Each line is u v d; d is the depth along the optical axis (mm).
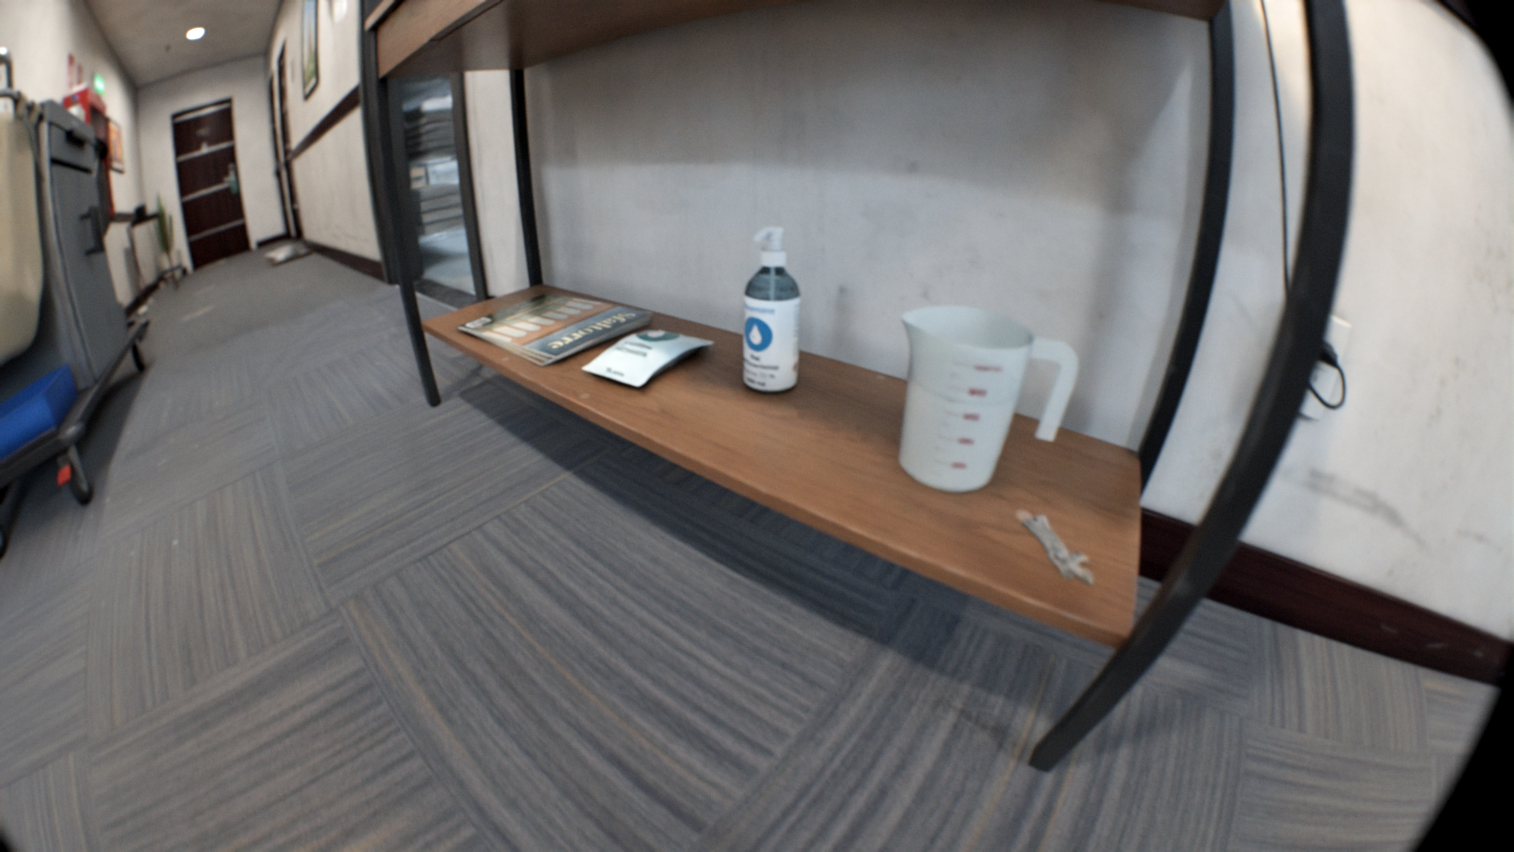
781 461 499
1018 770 336
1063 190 464
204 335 1649
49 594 328
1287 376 150
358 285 2114
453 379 1125
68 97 977
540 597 570
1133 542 350
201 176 3971
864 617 535
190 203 3961
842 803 341
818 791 354
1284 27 200
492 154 1149
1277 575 364
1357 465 269
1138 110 371
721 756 393
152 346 1606
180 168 3692
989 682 433
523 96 940
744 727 421
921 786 344
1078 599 309
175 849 149
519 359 741
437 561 613
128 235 2506
